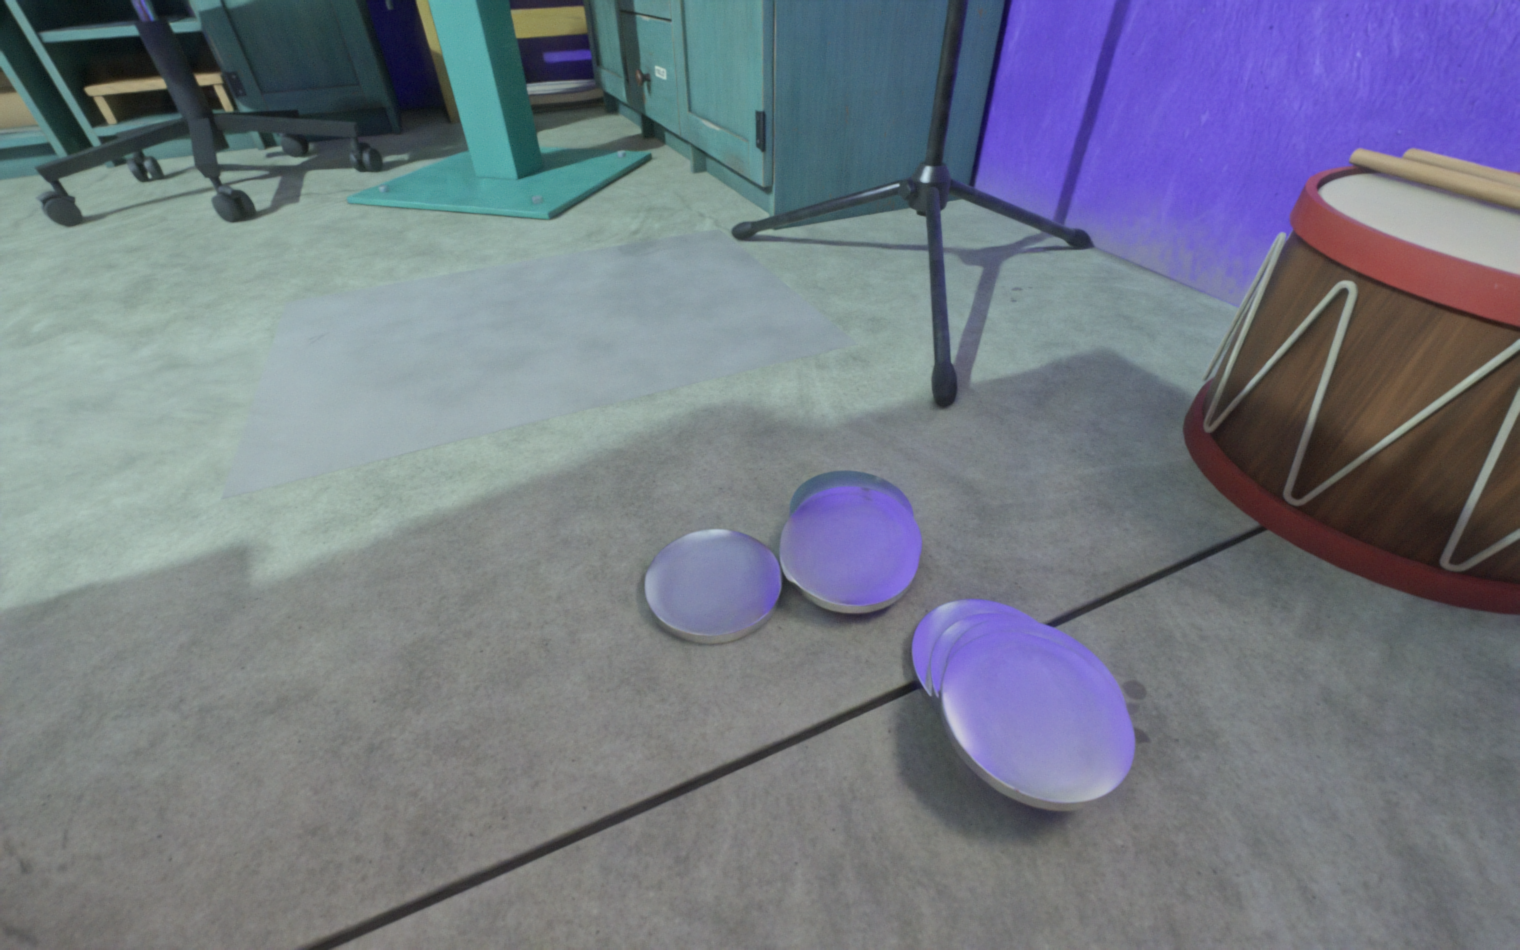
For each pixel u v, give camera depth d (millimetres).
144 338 781
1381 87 615
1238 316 541
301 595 456
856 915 299
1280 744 359
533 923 298
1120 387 655
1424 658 401
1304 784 342
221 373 708
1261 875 308
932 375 634
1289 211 718
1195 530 493
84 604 452
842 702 385
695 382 674
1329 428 439
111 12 1592
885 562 436
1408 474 410
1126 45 834
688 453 579
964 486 538
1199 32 750
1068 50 913
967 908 301
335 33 1510
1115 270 894
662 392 660
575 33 1894
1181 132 802
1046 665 358
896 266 915
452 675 403
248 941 293
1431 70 579
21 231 1131
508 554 485
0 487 557
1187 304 806
